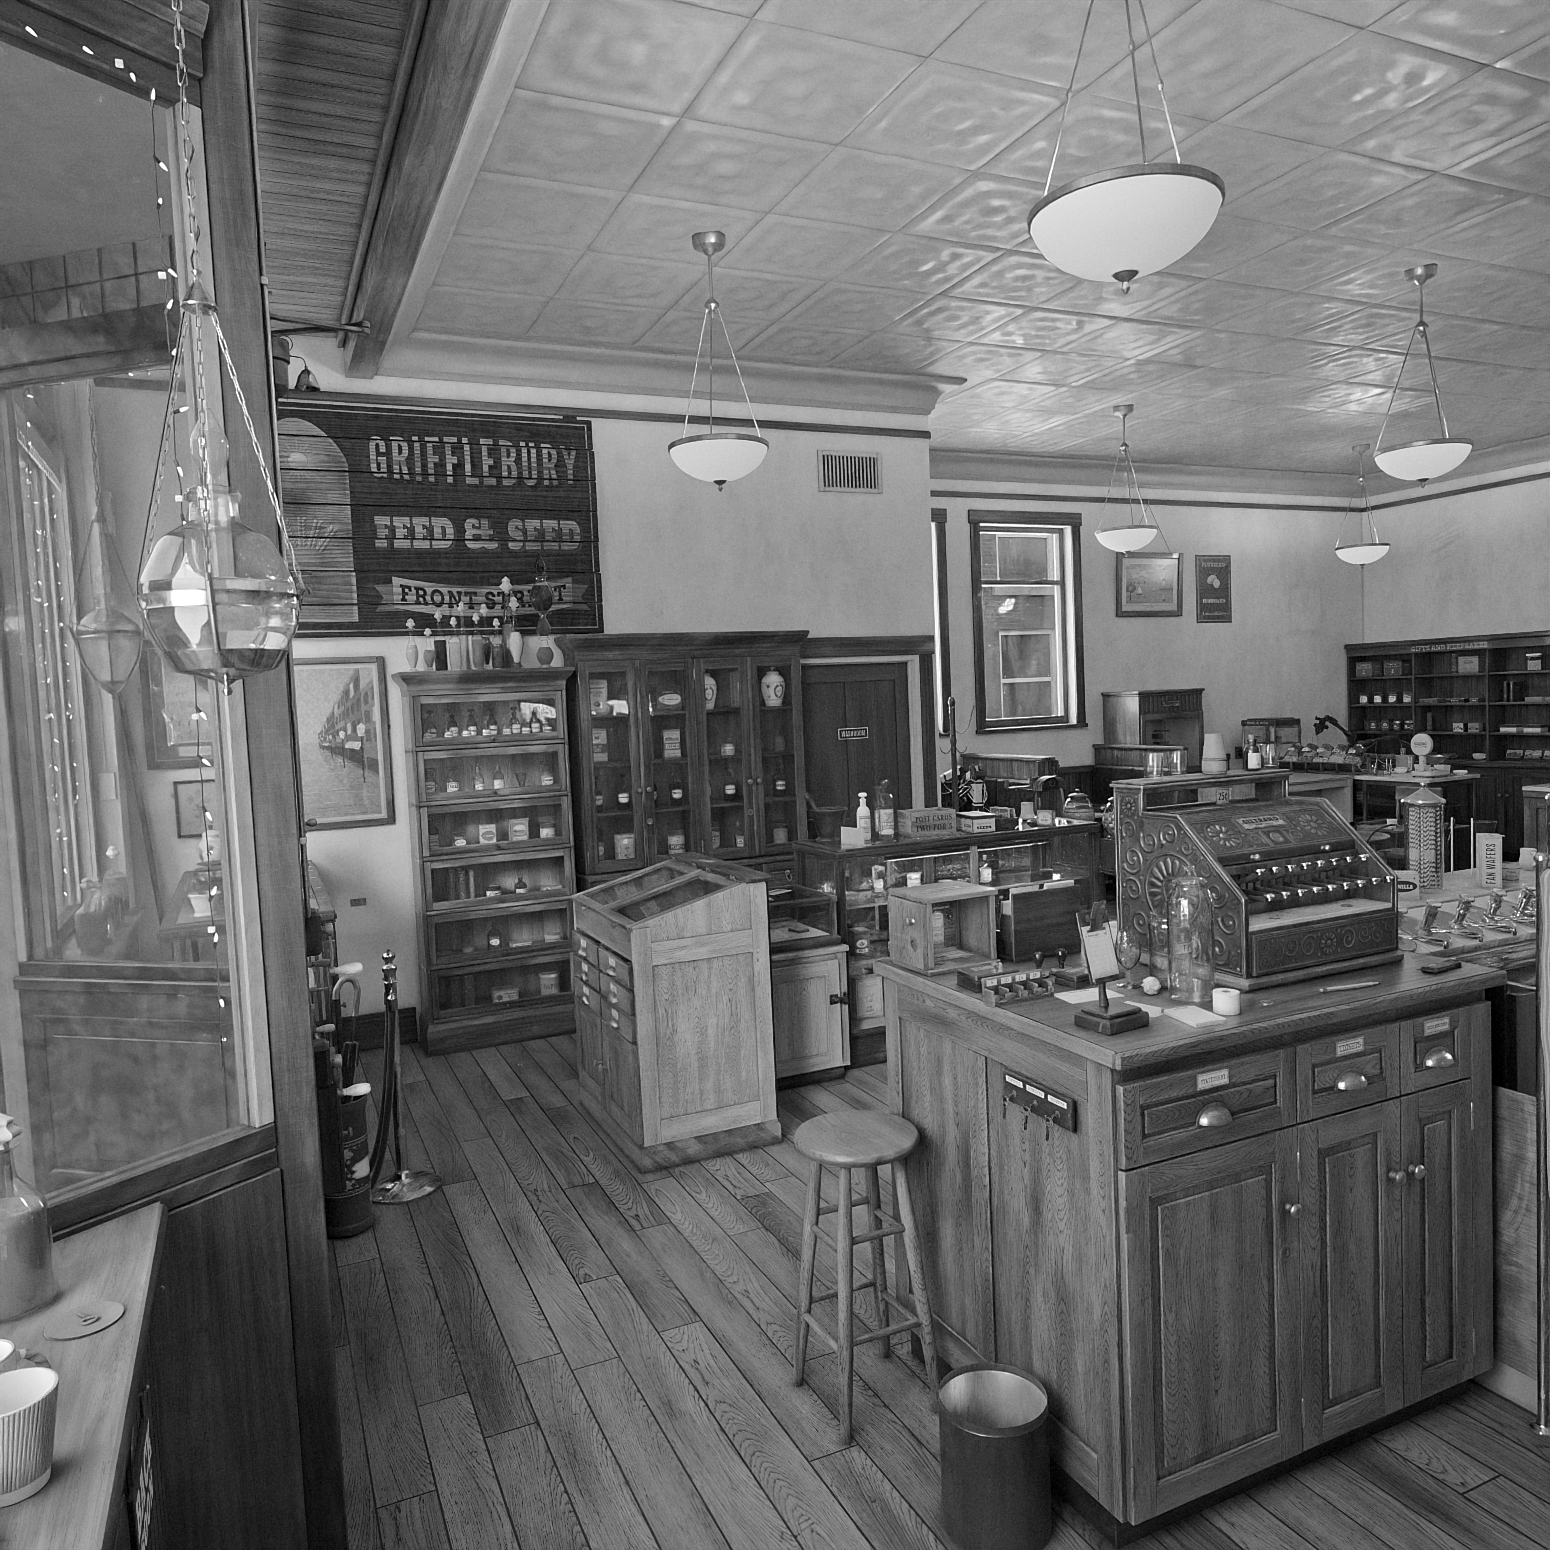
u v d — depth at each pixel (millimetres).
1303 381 7839
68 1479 1311
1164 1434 2352
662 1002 4424
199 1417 2132
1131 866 2949
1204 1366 2389
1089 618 10524
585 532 6552
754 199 4590
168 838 5766
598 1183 4331
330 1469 2343
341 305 5525
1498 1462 2596
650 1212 4065
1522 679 10536
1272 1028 2399
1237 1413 2434
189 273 2146
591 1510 2572
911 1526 2479
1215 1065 2369
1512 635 10321
